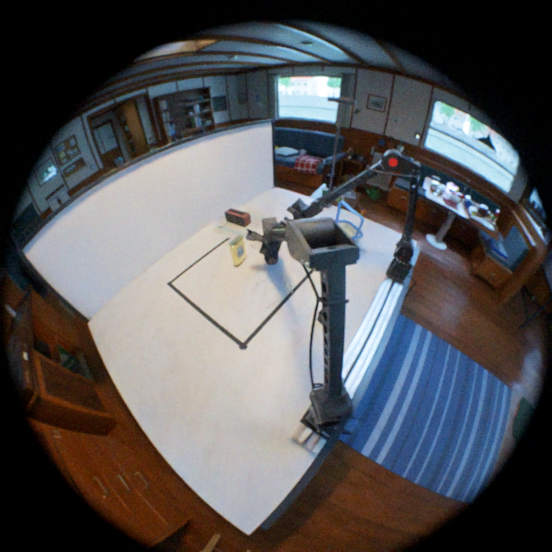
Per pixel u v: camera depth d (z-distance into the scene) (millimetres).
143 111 2173
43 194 1406
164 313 829
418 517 668
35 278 1376
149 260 1001
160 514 616
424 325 1581
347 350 676
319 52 1369
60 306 1438
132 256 898
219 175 1082
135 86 1542
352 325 780
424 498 758
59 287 602
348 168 3151
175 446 519
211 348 732
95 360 1407
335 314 311
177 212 996
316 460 505
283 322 796
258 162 1266
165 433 541
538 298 1534
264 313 823
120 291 916
